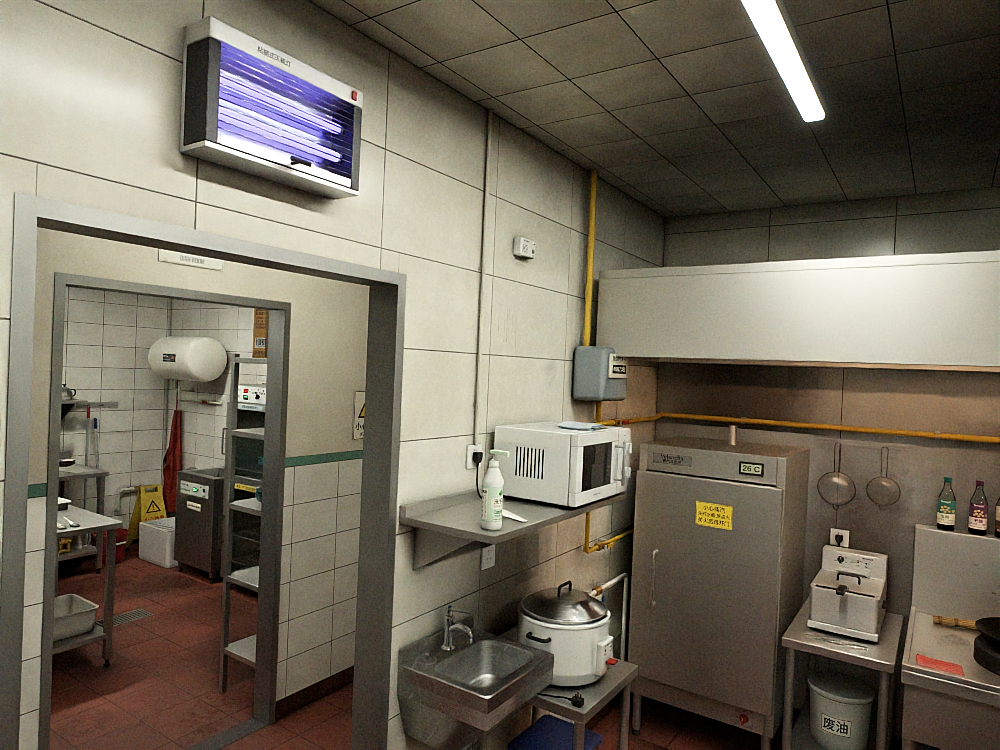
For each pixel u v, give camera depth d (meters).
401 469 2.131
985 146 2.586
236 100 1.574
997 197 3.084
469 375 2.413
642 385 3.796
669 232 3.963
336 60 1.837
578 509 2.366
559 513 2.273
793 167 2.940
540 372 2.835
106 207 1.356
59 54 1.273
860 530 3.378
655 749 3.270
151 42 1.417
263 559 3.380
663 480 3.264
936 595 3.101
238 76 1.482
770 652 2.975
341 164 1.791
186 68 1.465
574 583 3.188
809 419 3.519
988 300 2.281
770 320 2.678
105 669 3.848
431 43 1.954
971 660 2.606
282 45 1.689
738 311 2.749
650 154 2.850
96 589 5.136
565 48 1.949
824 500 3.467
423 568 2.244
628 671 2.557
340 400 3.646
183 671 3.865
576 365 3.046
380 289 2.120
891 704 3.236
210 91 1.425
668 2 1.685
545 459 2.383
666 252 3.972
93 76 1.325
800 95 2.067
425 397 2.214
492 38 1.908
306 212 1.775
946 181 3.045
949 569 3.074
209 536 5.353
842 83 2.097
